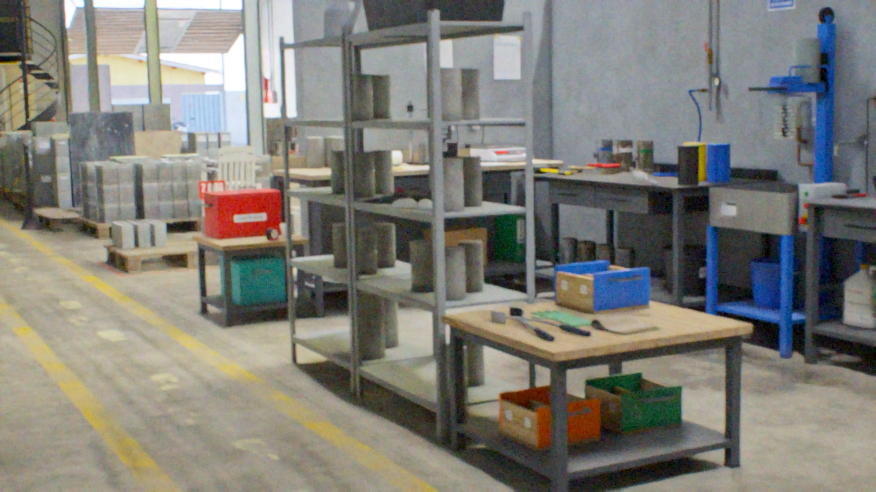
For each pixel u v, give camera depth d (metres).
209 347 6.193
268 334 6.506
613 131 7.718
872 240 5.114
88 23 23.069
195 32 29.443
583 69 7.970
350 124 4.891
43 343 6.396
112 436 4.558
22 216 13.982
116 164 11.519
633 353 3.757
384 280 4.971
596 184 6.731
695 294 6.394
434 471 4.043
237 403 5.021
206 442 4.451
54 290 8.248
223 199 6.924
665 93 7.207
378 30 4.579
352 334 5.050
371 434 4.509
